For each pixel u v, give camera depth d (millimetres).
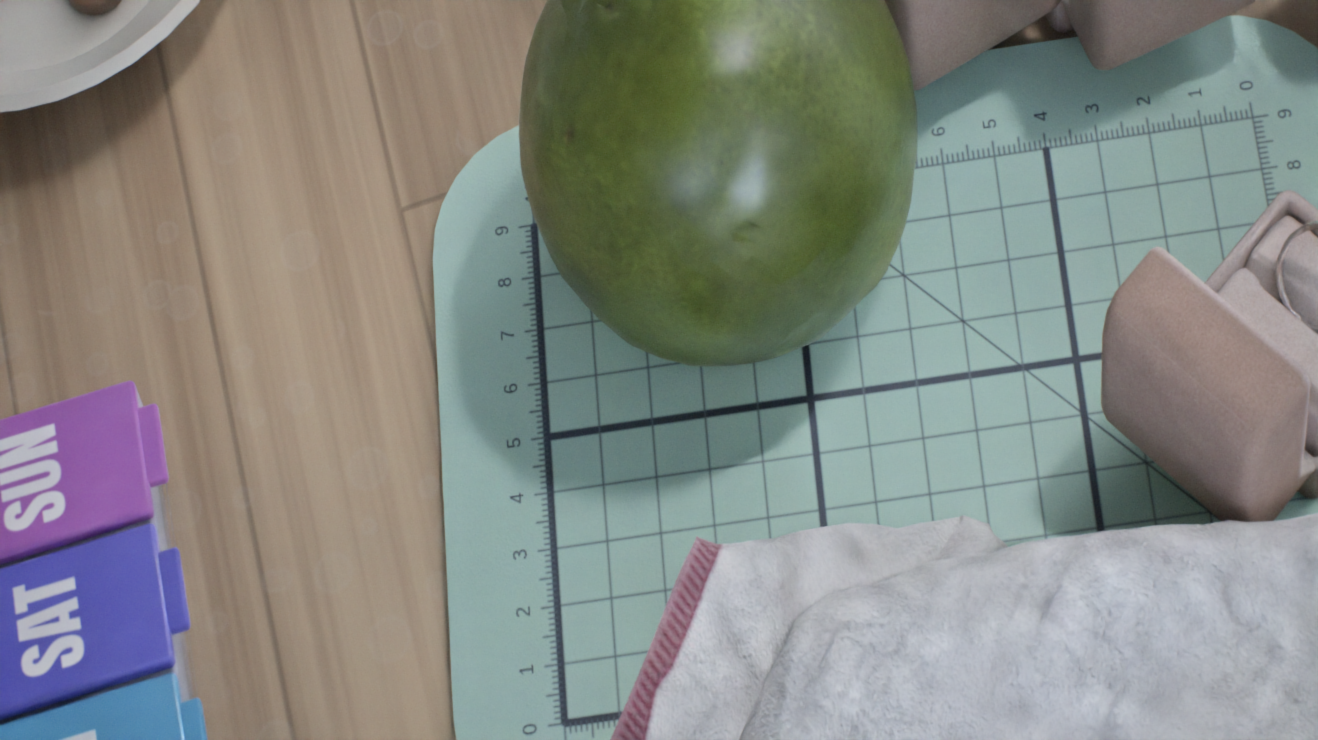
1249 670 568
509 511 623
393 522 627
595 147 579
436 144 664
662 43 576
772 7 578
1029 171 644
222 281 655
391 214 657
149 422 612
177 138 671
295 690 614
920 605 566
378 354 644
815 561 591
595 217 584
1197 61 651
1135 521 609
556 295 643
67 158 671
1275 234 615
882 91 590
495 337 640
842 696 562
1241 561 572
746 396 629
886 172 592
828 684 562
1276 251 614
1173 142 643
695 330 593
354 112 669
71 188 668
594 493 623
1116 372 585
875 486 617
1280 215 619
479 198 654
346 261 654
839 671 563
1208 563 572
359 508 629
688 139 574
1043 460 616
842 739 561
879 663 563
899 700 563
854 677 562
